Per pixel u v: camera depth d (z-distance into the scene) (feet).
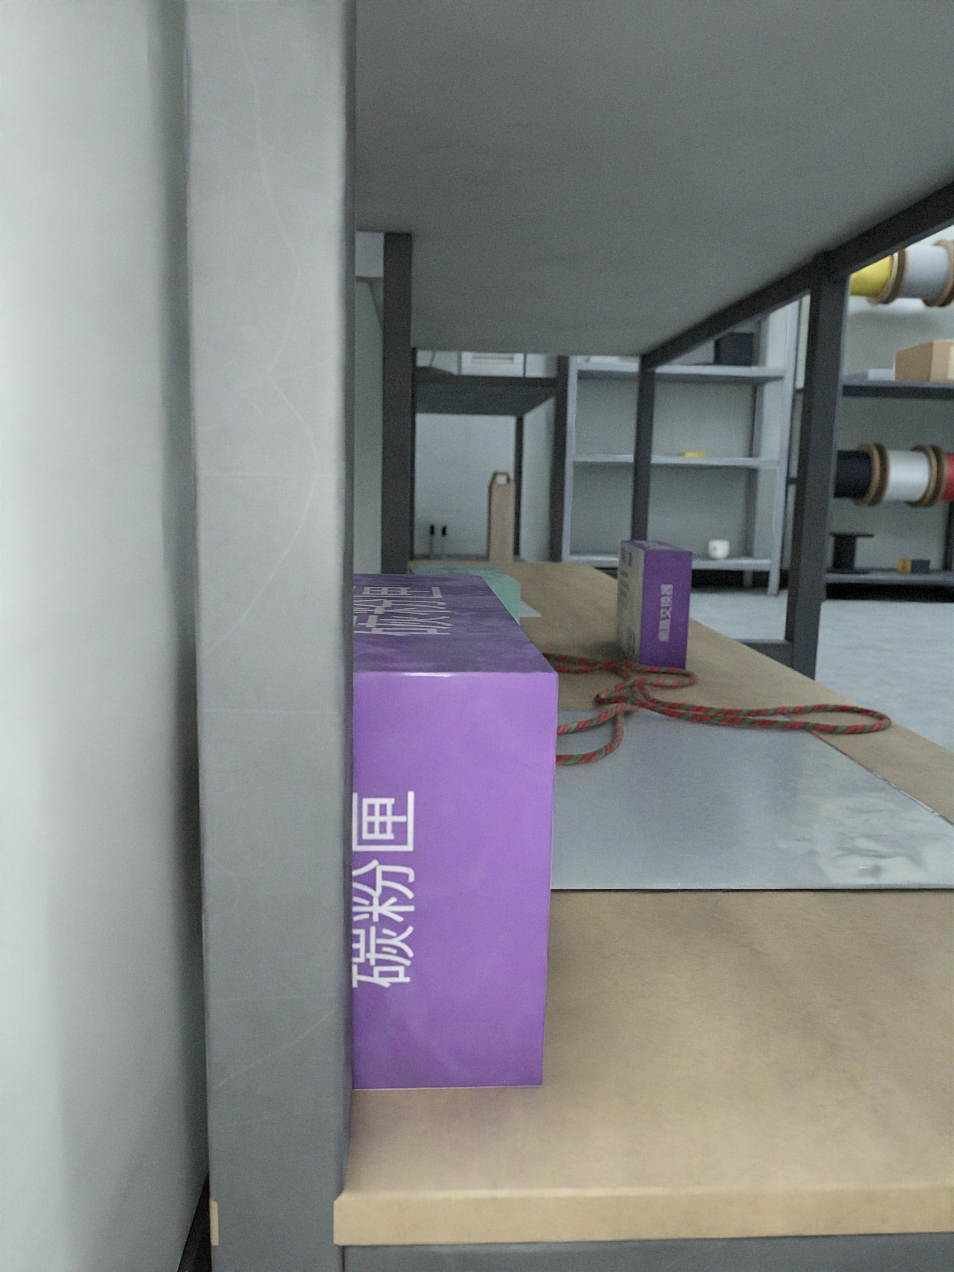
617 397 13.271
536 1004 1.089
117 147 1.047
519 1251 0.951
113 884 1.077
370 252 4.346
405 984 1.074
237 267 0.786
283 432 0.810
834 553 12.895
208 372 0.799
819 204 3.741
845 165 3.282
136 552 1.146
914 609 11.697
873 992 1.334
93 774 1.005
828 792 2.195
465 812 1.046
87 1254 1.002
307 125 0.772
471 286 5.499
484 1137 1.020
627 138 3.086
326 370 0.803
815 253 4.519
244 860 0.869
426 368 8.702
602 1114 1.062
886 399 13.468
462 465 13.313
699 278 5.132
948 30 2.297
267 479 0.815
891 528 13.773
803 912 1.584
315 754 0.857
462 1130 1.030
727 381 12.994
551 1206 0.944
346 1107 0.961
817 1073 1.145
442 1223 0.941
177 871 1.365
